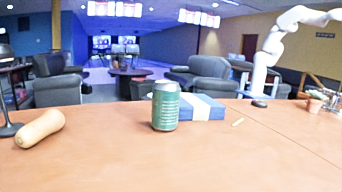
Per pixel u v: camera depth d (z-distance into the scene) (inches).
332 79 154.12
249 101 32.22
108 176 10.98
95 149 13.78
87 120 19.08
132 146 14.62
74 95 91.64
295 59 194.08
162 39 617.55
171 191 10.17
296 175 11.74
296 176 11.62
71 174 10.75
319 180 11.09
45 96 85.08
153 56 733.41
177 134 17.16
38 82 79.47
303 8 27.04
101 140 15.18
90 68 344.15
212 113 20.83
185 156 13.72
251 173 11.99
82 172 11.07
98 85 177.31
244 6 211.71
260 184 10.88
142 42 879.24
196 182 11.00
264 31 229.55
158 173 11.65
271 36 37.59
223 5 224.12
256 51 252.56
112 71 123.59
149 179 11.04
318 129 21.40
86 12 296.83
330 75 155.59
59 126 15.41
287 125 21.74
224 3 213.71
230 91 100.64
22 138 11.97
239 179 11.36
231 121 21.40
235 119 22.18
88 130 16.81
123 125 18.36
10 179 9.41
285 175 11.76
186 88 99.98
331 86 156.90
